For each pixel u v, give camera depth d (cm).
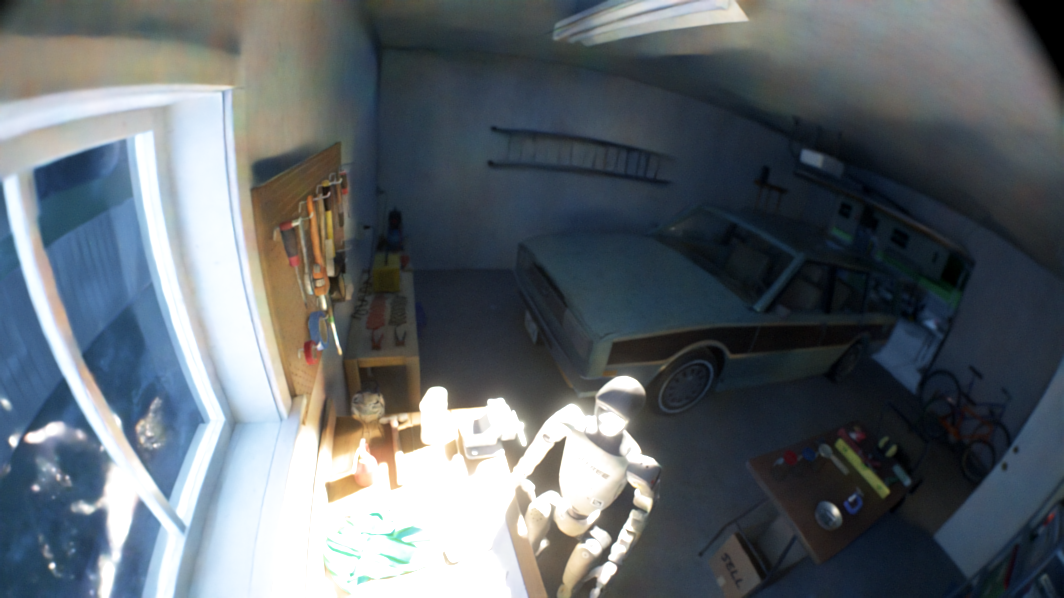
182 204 50.5
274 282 74.3
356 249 235.9
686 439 267.8
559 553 187.6
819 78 143.8
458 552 99.0
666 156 441.9
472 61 345.2
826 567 170.4
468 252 472.3
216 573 48.5
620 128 420.9
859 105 150.8
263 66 56.5
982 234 231.5
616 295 258.6
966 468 229.8
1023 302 179.3
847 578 160.4
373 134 315.9
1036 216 77.7
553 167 426.8
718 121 434.3
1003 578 59.9
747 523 204.7
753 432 278.3
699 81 288.7
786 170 497.7
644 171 459.6
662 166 460.0
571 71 370.8
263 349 70.9
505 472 126.3
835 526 118.4
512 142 407.4
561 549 189.7
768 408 306.6
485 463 128.7
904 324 605.6
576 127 411.1
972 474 220.6
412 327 206.4
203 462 61.8
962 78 47.4
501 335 361.4
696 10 82.0
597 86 385.9
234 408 76.0
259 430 77.9
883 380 375.3
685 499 221.5
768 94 239.6
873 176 395.3
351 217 208.9
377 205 411.2
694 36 161.9
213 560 50.3
